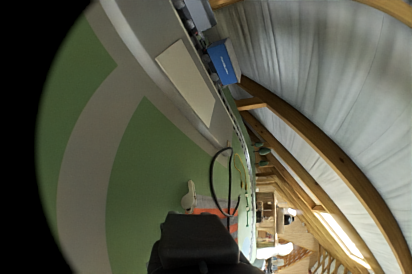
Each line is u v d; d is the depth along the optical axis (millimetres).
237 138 567
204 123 248
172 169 175
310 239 4122
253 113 1384
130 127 102
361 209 529
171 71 140
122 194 82
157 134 149
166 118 168
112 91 69
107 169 68
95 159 54
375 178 354
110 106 71
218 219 60
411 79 81
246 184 621
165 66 126
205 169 278
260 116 1245
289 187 2137
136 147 112
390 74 133
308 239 4146
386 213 296
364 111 282
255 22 377
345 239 1035
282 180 2221
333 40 215
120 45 56
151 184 129
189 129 230
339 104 368
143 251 79
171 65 138
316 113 522
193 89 203
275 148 1224
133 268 51
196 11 128
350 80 265
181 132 206
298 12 214
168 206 151
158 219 125
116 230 58
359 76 228
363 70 203
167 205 149
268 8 268
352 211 644
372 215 332
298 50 352
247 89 801
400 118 164
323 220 1282
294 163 1118
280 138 1157
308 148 793
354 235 680
